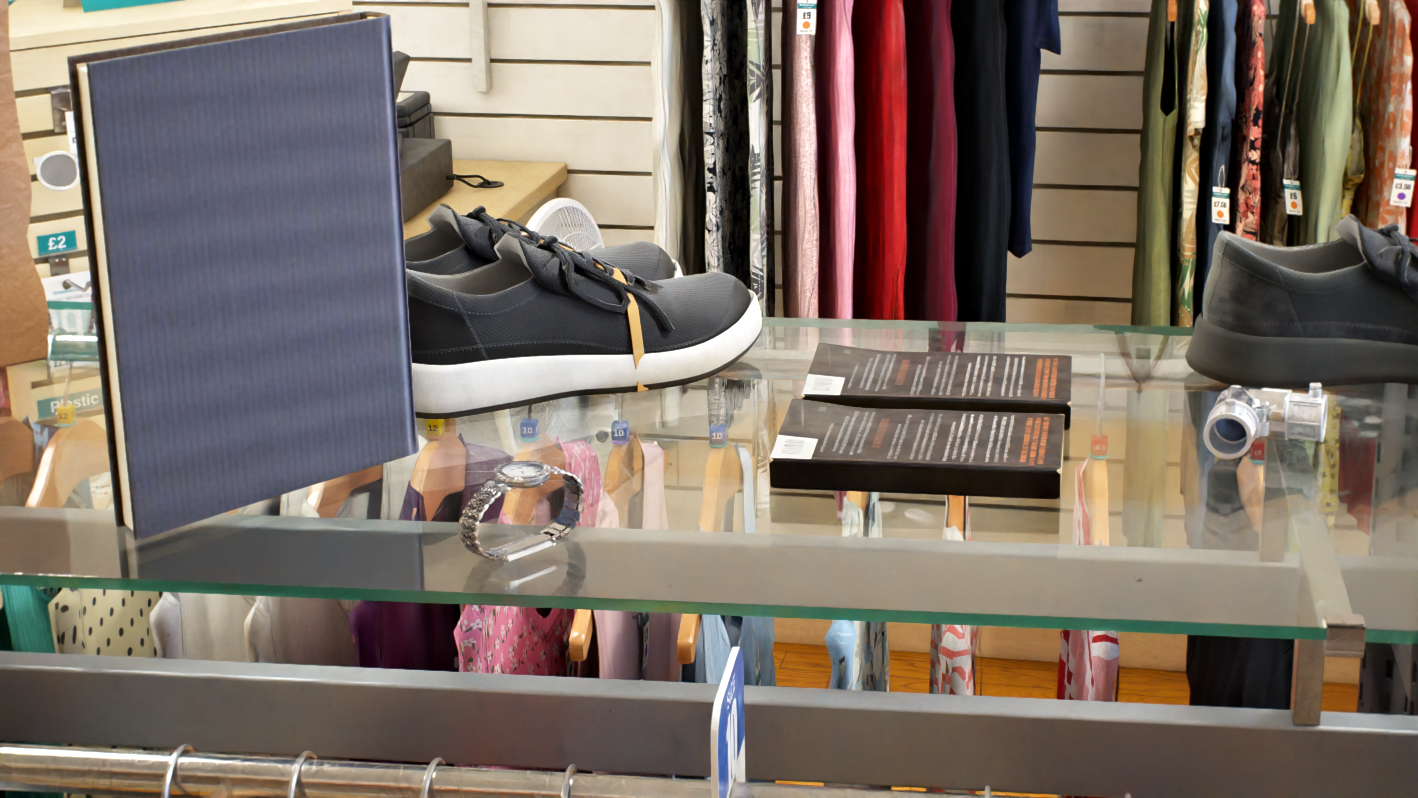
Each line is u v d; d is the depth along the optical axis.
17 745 1.277
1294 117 3.681
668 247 3.754
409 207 3.858
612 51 4.195
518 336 1.619
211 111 1.376
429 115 4.242
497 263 1.665
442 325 1.595
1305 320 1.624
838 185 3.706
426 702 1.499
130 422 1.381
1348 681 4.253
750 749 1.475
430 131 4.248
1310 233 3.578
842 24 3.606
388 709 1.505
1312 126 3.548
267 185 1.415
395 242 1.492
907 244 3.840
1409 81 3.391
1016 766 1.452
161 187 1.363
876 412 1.540
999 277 3.653
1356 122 3.570
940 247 3.671
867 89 3.776
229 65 1.378
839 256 3.716
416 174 3.884
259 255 1.421
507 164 4.262
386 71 1.459
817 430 1.502
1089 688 1.848
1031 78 3.584
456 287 1.656
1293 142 3.600
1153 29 3.750
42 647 1.996
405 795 1.235
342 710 1.510
